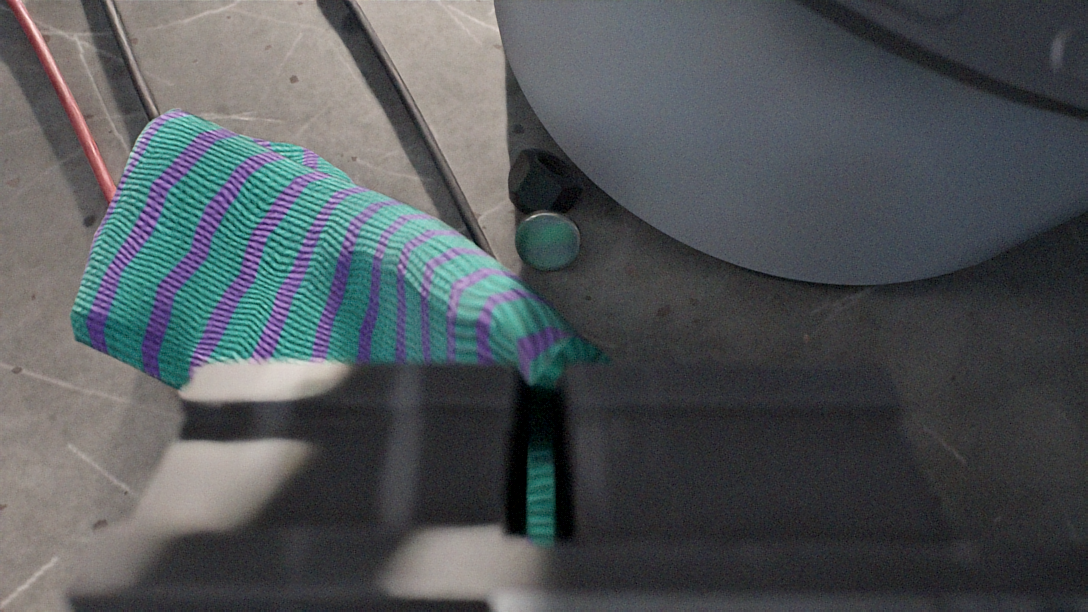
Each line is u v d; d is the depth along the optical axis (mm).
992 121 167
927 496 63
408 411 69
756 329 278
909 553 54
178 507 62
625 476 65
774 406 68
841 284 275
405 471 65
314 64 297
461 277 180
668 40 187
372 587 52
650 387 70
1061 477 270
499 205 285
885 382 70
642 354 273
